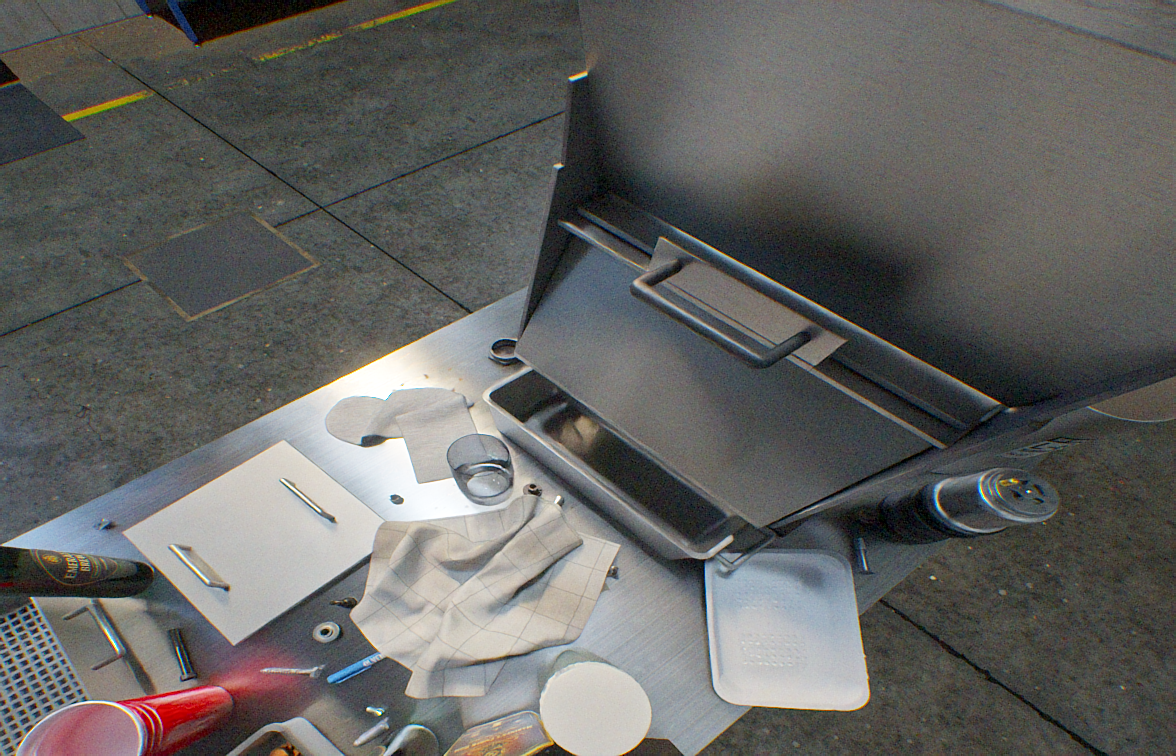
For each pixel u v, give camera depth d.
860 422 0.260
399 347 1.519
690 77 0.180
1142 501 1.288
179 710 0.348
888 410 0.230
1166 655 1.123
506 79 2.169
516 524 0.444
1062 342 0.173
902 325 0.220
